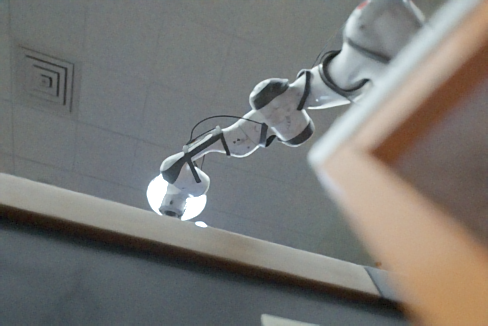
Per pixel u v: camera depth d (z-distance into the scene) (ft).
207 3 6.972
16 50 7.425
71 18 7.110
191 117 8.353
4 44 7.383
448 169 0.591
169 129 8.527
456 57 0.417
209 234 1.547
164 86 7.944
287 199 9.766
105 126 8.466
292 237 10.589
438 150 0.570
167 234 1.436
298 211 10.015
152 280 1.233
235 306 1.255
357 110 0.565
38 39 7.335
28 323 0.927
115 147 8.793
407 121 0.456
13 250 1.142
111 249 1.310
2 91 7.956
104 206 1.467
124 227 1.379
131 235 1.350
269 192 9.624
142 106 8.184
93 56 7.535
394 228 0.343
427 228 0.308
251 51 7.503
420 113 0.450
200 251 1.406
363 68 1.559
